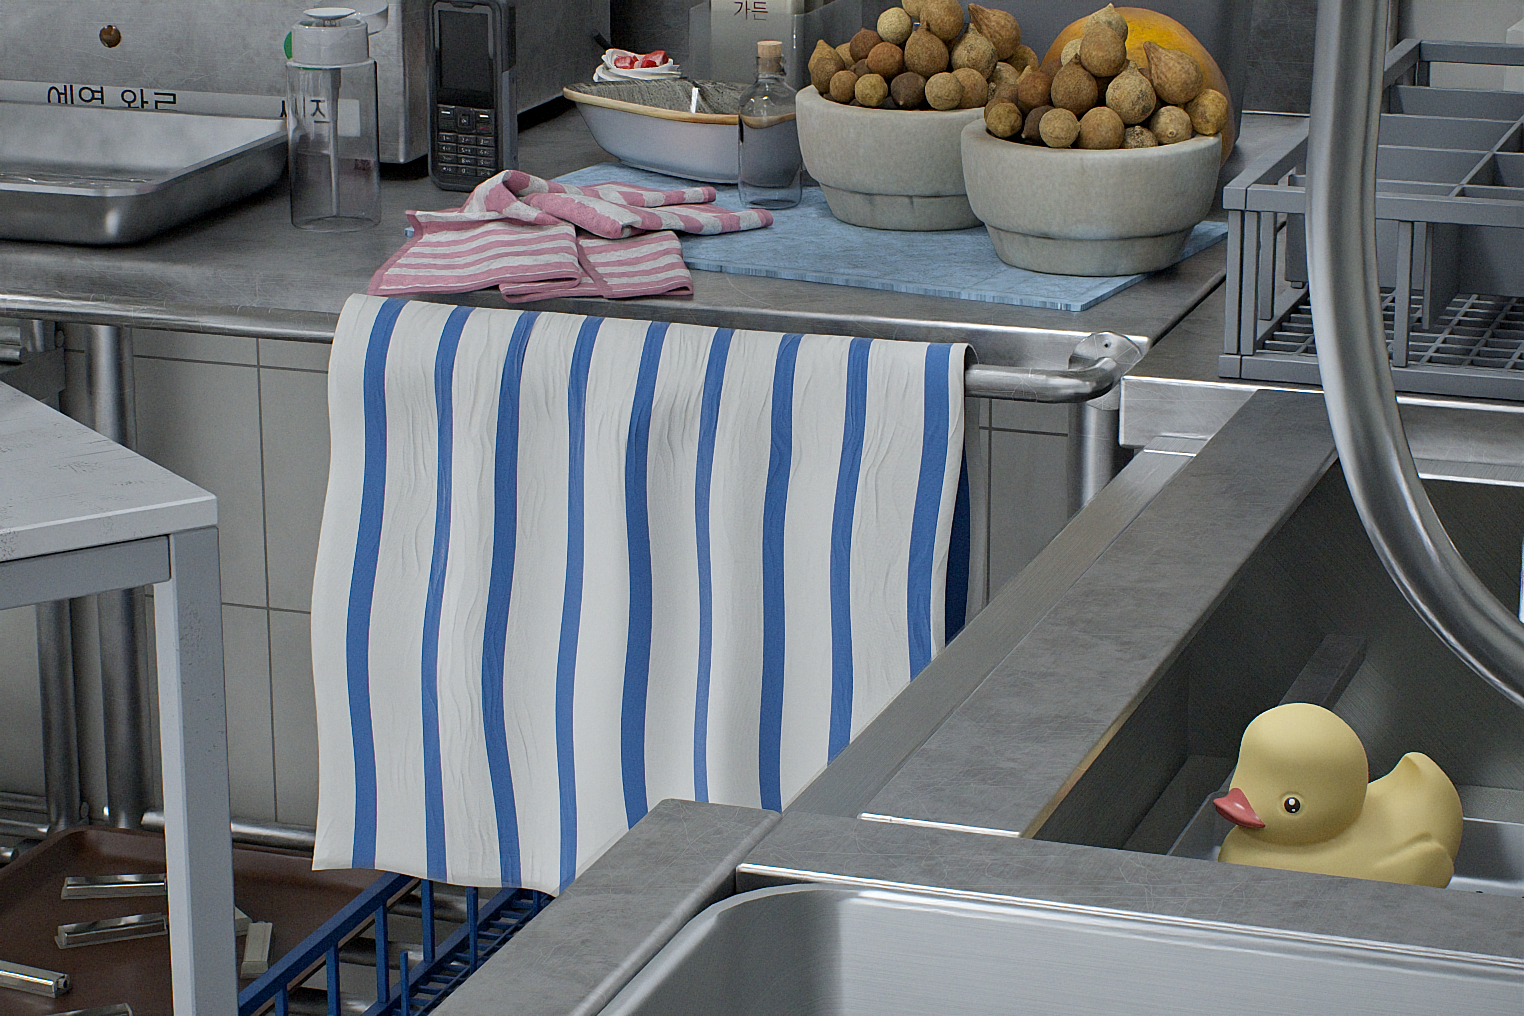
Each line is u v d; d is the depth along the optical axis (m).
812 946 1.333
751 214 2.351
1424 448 1.980
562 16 2.737
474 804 2.239
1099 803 1.854
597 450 2.151
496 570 2.195
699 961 1.288
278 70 2.525
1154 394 2.020
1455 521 1.951
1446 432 1.974
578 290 2.208
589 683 2.193
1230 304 2.007
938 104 2.312
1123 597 1.650
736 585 2.147
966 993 1.321
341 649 2.243
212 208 2.416
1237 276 2.002
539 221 2.318
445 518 2.201
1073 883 1.334
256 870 3.009
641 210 2.313
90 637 3.212
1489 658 0.680
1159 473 1.952
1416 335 2.075
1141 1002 1.300
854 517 2.114
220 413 3.116
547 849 2.239
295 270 2.270
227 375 3.105
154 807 3.169
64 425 2.079
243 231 2.375
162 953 2.863
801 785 2.183
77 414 3.161
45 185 2.310
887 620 2.126
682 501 2.161
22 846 3.179
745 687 2.164
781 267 2.255
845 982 1.335
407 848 2.266
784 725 2.178
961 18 2.347
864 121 2.316
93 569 1.920
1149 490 1.921
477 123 2.467
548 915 1.307
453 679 2.219
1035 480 2.901
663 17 2.879
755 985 1.329
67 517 1.908
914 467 2.101
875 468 2.105
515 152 2.470
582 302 2.209
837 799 1.501
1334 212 0.652
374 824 2.270
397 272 2.252
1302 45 2.726
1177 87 2.220
